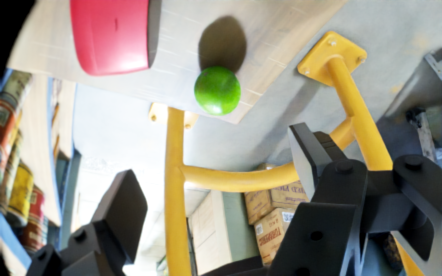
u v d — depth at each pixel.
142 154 1.369
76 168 1.136
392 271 2.474
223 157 1.605
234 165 1.702
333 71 1.114
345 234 0.052
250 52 0.217
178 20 0.171
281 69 0.242
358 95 1.037
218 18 0.181
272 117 1.434
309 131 0.106
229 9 0.178
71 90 0.775
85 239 0.063
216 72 0.200
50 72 0.151
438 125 1.914
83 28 0.112
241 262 0.058
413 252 0.077
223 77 0.202
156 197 1.765
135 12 0.121
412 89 1.510
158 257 2.802
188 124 1.249
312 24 0.209
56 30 0.127
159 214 1.977
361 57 1.168
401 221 0.081
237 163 1.693
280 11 0.191
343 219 0.056
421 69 1.383
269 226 1.640
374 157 0.901
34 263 0.053
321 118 1.542
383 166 0.879
